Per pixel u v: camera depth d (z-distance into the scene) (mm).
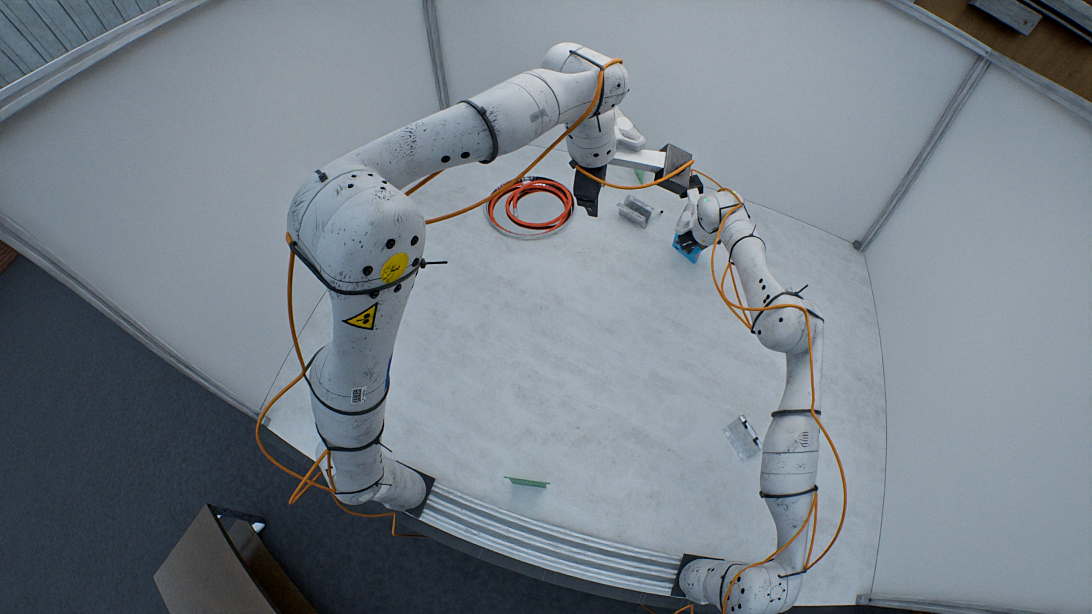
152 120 361
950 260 648
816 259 1151
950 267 647
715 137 1137
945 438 546
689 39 884
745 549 695
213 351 669
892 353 887
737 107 1011
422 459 826
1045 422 287
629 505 774
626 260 1127
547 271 1105
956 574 355
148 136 366
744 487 778
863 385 895
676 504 770
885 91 696
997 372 429
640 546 722
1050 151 306
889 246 993
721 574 487
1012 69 351
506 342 988
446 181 1323
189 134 454
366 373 325
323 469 482
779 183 1170
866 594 558
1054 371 290
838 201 1101
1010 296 419
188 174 488
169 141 415
